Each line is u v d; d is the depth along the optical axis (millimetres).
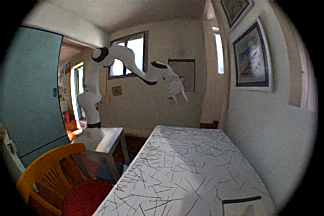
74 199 203
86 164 942
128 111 1892
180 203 154
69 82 2384
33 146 399
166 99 1625
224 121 649
